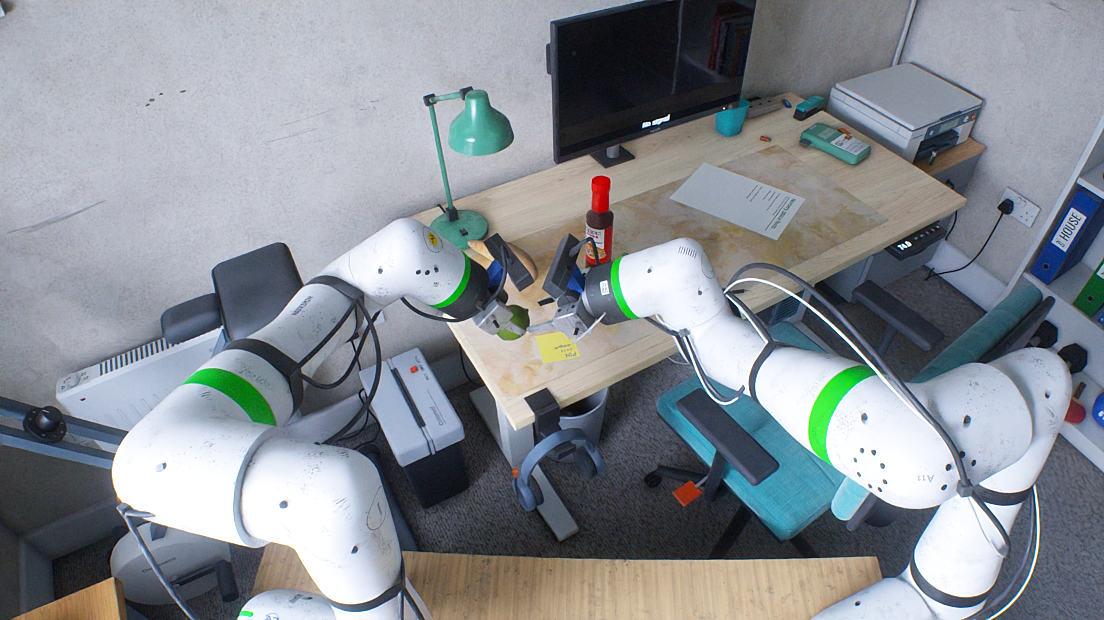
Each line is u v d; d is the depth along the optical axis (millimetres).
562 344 1294
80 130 1108
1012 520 723
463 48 1418
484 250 1459
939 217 1578
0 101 995
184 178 1280
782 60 1957
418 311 1052
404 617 720
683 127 1881
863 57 2151
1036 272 1819
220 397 654
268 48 1204
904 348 2205
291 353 774
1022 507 1739
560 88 1275
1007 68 1900
